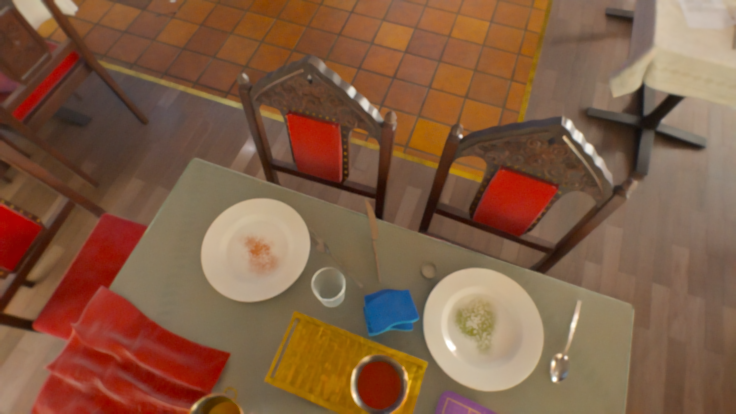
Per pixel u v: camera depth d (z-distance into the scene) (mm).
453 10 2466
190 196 1105
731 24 1333
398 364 774
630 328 940
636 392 1552
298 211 1082
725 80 1317
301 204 1090
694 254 1784
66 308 1251
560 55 2297
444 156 1058
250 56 2326
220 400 845
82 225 1884
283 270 989
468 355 910
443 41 2356
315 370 827
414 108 2150
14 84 1643
